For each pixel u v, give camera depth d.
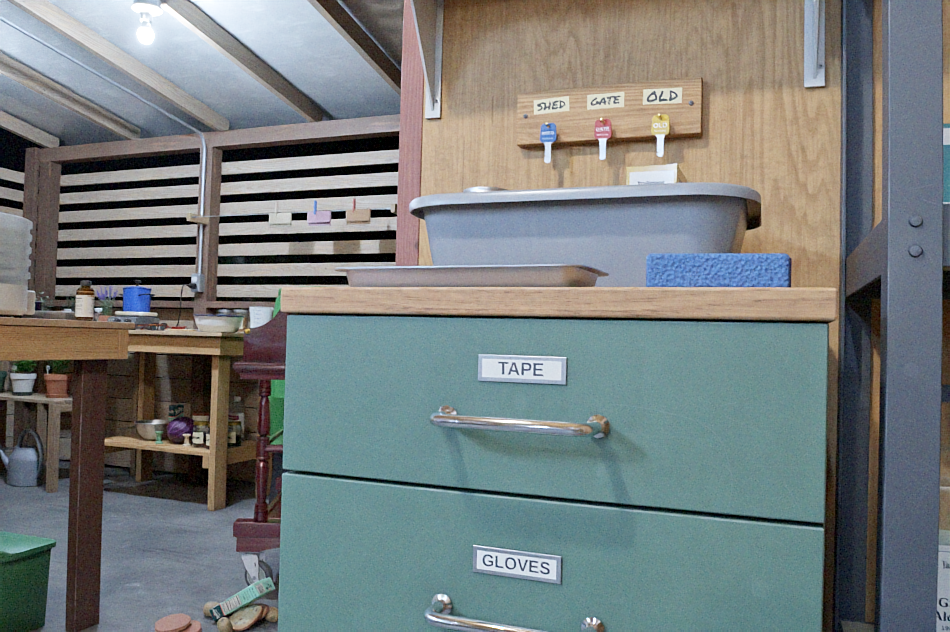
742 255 0.601
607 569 0.593
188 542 3.099
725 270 0.604
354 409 0.678
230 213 4.445
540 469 0.615
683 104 0.989
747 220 0.875
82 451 2.141
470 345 0.641
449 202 0.805
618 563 0.590
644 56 1.028
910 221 0.551
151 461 4.382
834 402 0.929
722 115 0.989
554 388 0.614
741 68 0.982
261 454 2.545
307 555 0.691
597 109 1.030
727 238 0.746
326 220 3.937
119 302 4.616
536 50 1.083
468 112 1.118
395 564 0.659
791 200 0.955
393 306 0.664
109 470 4.635
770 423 0.554
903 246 0.554
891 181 0.558
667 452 0.580
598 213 0.766
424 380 0.655
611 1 1.047
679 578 0.573
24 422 4.830
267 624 2.245
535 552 0.614
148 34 3.028
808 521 0.543
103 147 4.707
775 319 0.553
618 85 1.021
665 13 1.020
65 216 4.924
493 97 1.104
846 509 0.914
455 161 1.122
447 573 0.641
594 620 0.592
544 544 0.612
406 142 1.152
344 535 0.678
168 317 4.584
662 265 0.617
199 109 4.243
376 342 0.673
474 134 1.113
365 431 0.674
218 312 4.451
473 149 1.113
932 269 0.546
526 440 0.620
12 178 4.818
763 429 0.556
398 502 0.660
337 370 0.686
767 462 0.554
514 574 0.618
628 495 0.589
